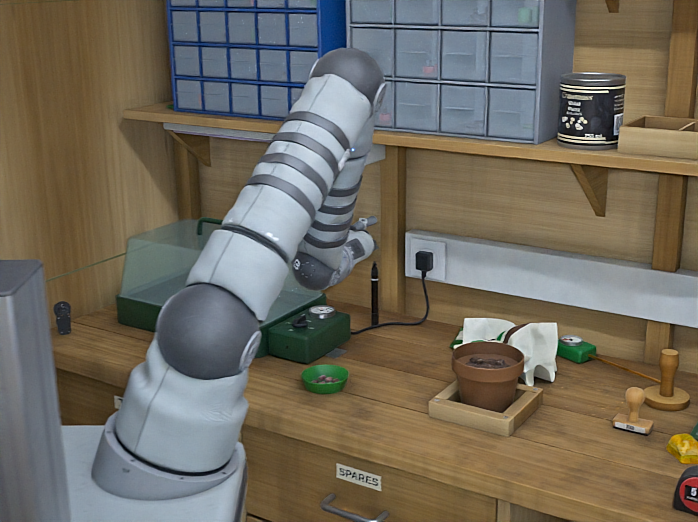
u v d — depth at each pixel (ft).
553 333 6.015
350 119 4.173
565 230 6.453
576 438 5.282
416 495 5.347
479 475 4.965
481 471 4.961
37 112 6.762
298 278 5.225
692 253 6.039
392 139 6.060
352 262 5.504
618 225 6.248
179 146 7.935
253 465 5.975
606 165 5.368
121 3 7.263
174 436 3.731
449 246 6.791
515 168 6.529
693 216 5.976
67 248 7.177
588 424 5.437
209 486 3.836
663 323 6.123
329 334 6.425
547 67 5.626
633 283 6.140
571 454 5.114
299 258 5.204
